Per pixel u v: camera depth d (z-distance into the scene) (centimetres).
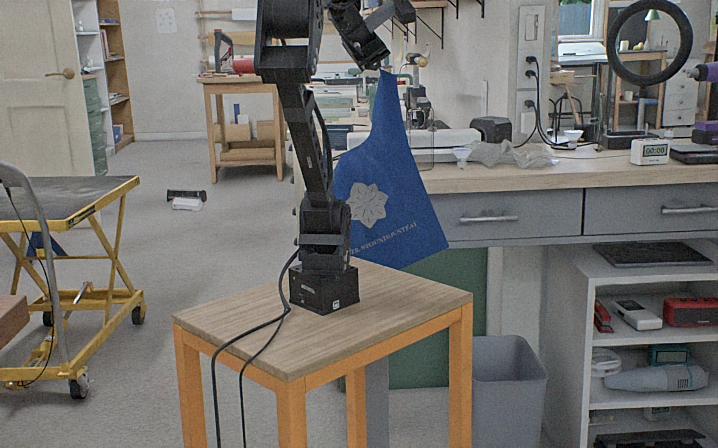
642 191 175.5
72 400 251.8
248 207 509.5
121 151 752.4
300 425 109.2
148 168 659.1
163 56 794.5
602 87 829.9
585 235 177.9
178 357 129.7
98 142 551.1
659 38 825.0
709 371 207.3
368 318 124.0
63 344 237.9
